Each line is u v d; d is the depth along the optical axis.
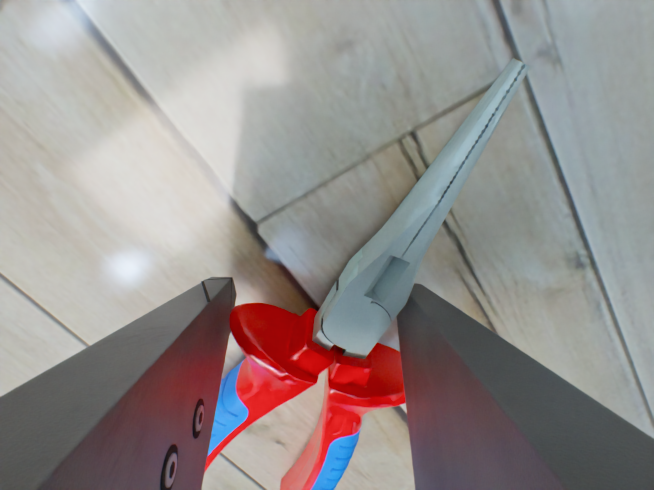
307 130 0.109
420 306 0.101
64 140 0.112
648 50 0.097
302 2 0.094
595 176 0.113
